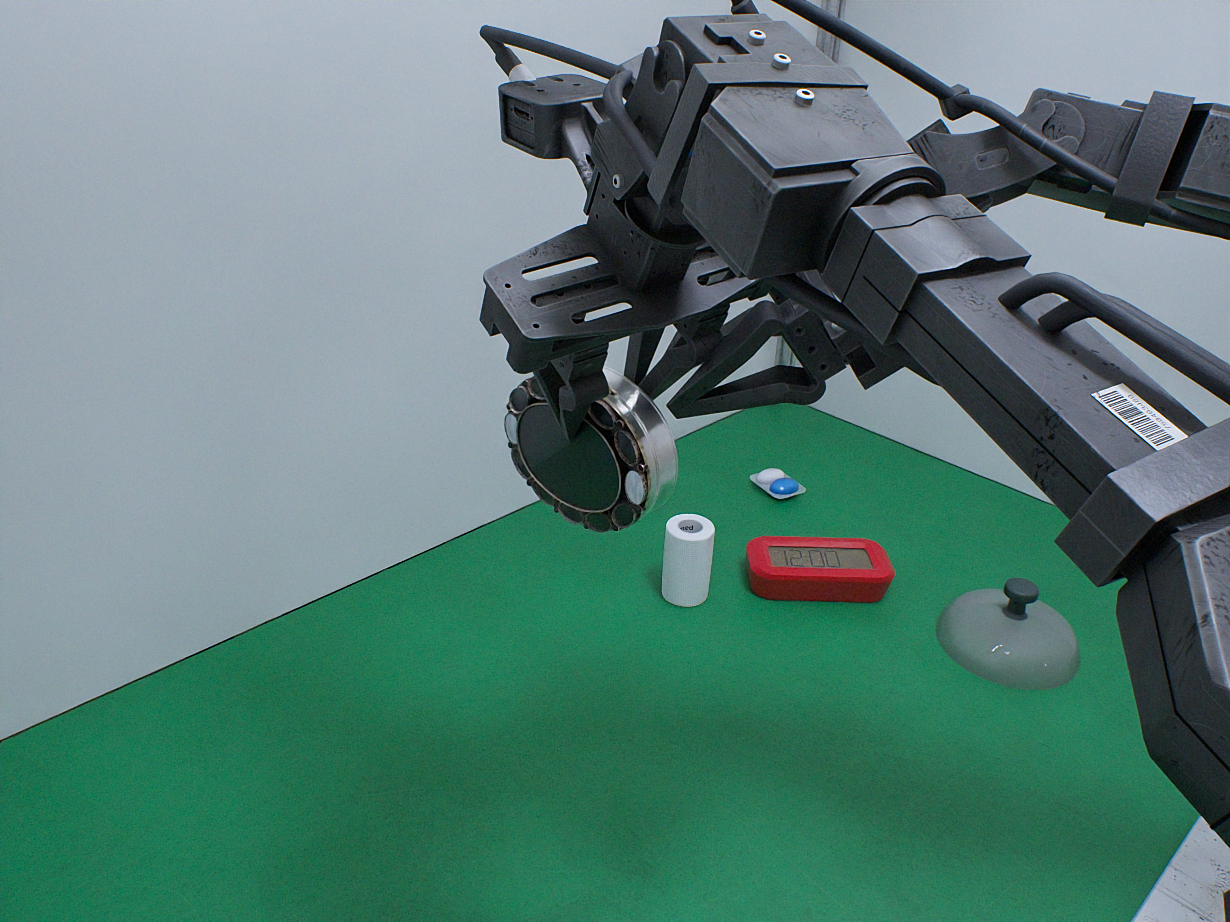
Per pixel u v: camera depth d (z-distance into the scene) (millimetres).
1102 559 242
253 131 712
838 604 936
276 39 699
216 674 819
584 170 453
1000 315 280
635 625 896
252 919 627
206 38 667
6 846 668
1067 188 464
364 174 785
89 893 639
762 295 503
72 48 616
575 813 708
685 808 716
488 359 949
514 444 582
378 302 838
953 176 459
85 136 638
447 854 674
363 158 779
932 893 663
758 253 310
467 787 725
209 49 671
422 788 723
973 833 708
